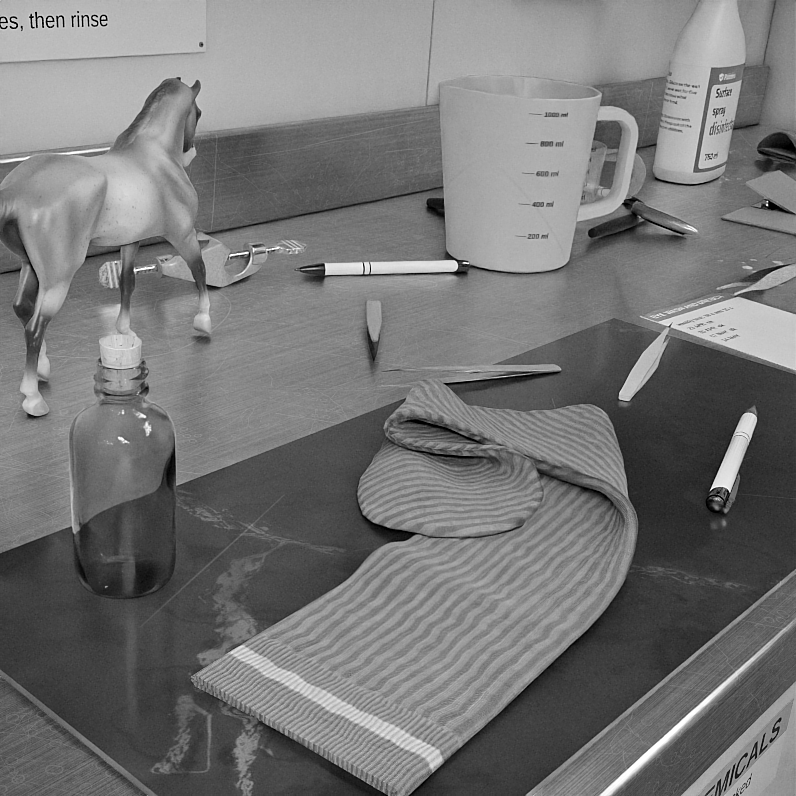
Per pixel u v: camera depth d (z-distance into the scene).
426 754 0.381
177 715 0.398
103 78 0.853
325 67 1.016
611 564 0.490
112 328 0.740
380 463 0.561
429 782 0.376
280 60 0.975
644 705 0.426
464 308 0.826
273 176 0.987
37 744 0.385
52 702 0.400
